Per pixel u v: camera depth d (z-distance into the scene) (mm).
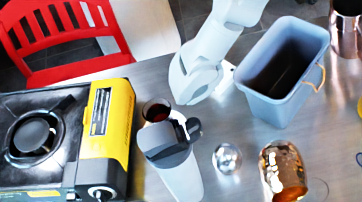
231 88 1259
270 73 1194
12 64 2644
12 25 1789
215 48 991
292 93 1041
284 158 1024
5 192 1134
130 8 2069
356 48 1188
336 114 1156
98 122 1160
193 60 1021
